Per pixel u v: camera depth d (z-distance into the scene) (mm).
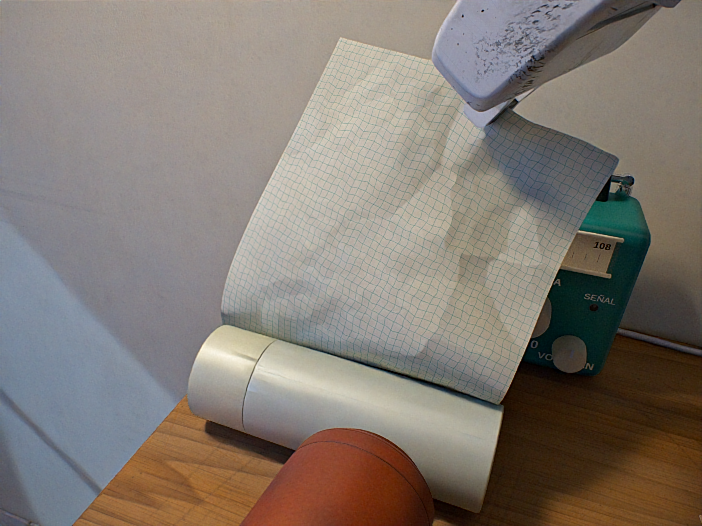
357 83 381
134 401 891
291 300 392
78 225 748
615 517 370
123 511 353
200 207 664
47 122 682
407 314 354
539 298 353
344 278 370
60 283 816
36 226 776
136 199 692
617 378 487
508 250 358
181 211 677
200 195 656
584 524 365
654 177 482
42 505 1175
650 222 501
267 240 402
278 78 555
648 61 444
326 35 520
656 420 447
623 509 376
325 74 399
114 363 863
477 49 228
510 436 424
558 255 358
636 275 420
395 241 360
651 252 513
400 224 360
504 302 351
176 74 592
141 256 735
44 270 815
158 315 778
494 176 357
